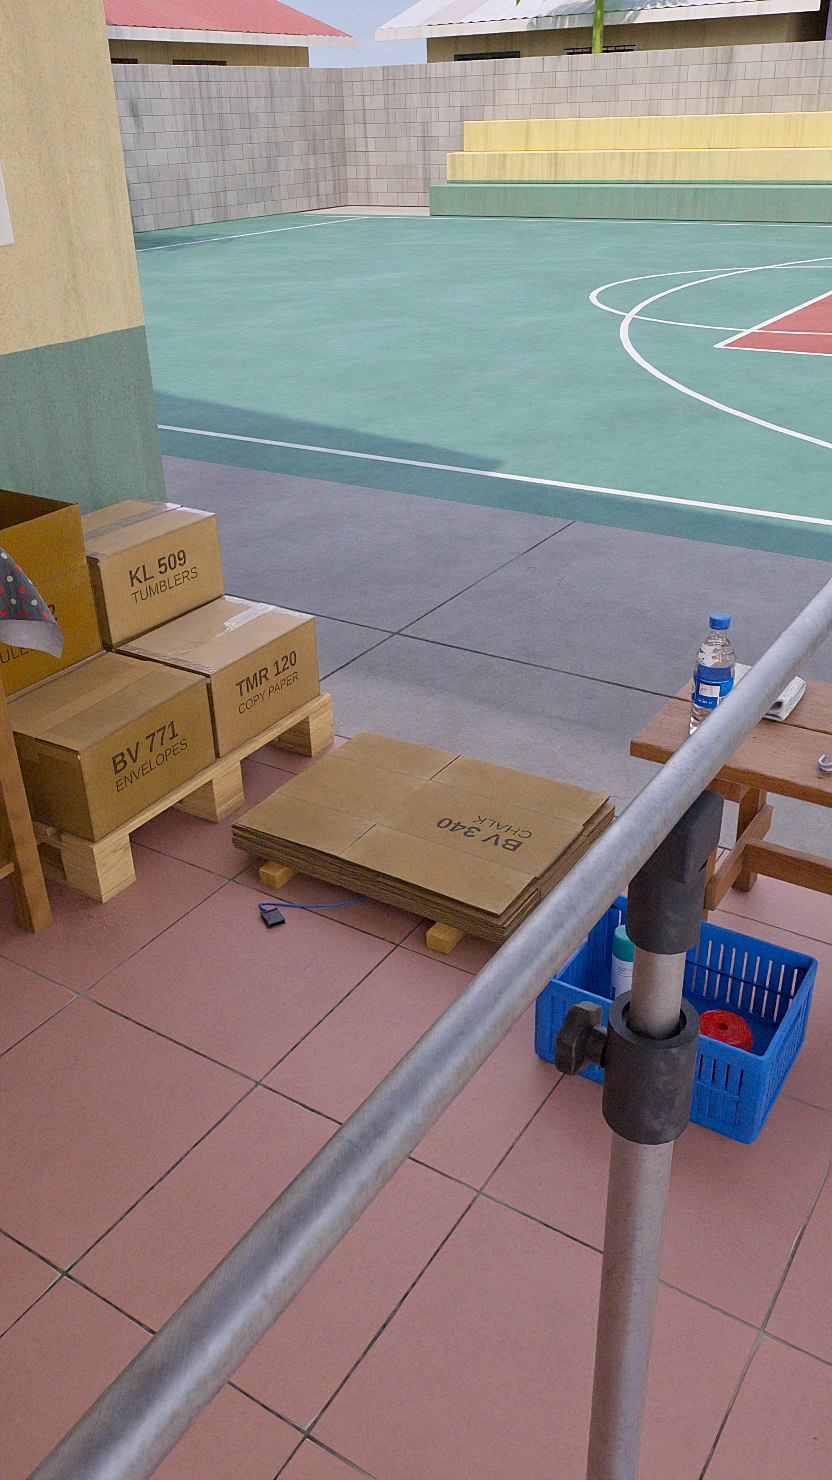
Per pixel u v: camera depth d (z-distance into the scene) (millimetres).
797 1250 1533
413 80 18006
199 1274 1527
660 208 15237
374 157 18894
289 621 2631
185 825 2499
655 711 2907
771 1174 1643
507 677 3105
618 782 2607
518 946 315
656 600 3558
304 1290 1501
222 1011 1975
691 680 2051
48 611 1902
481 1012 293
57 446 2699
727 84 15648
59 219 2557
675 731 1886
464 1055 284
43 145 2479
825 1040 1874
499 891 2089
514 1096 1786
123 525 2634
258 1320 225
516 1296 1485
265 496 4653
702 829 393
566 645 3279
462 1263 1530
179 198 16369
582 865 349
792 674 476
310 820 2325
